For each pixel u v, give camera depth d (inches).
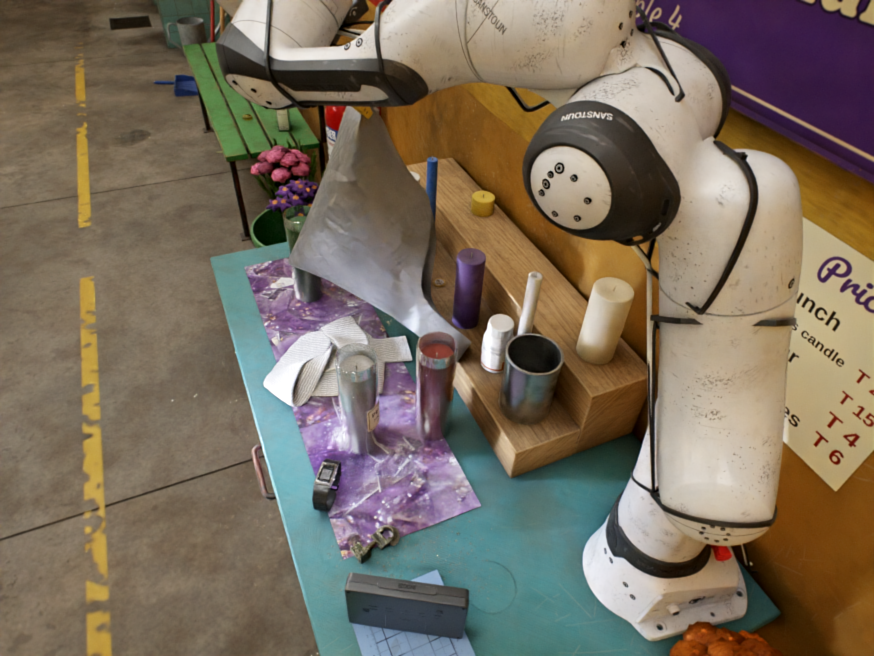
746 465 20.83
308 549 33.89
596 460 39.19
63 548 64.58
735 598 32.55
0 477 70.51
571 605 32.24
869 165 22.19
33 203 113.42
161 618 59.78
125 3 205.78
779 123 25.06
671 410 22.24
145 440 75.20
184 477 71.58
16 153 126.74
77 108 143.92
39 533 65.69
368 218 39.06
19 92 149.12
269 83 23.79
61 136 133.17
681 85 17.98
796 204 17.48
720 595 31.57
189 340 88.41
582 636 31.10
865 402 25.26
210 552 64.97
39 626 58.74
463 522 35.53
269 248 54.67
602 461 39.16
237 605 61.02
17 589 61.23
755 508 20.69
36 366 83.39
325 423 40.36
